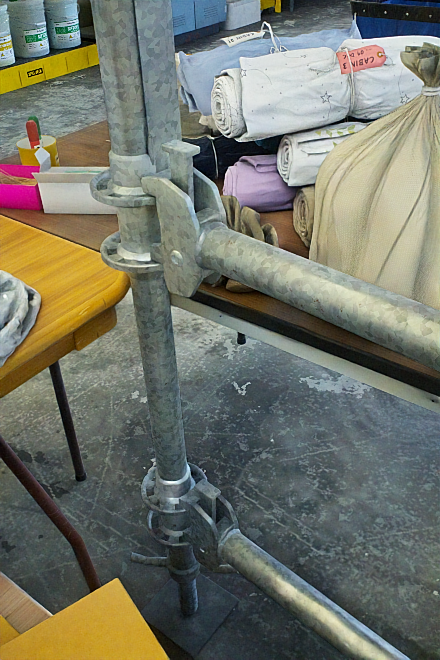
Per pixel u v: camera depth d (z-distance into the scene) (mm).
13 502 1576
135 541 1471
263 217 1126
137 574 1402
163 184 714
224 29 6024
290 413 1792
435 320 566
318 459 1650
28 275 935
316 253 861
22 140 1323
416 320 572
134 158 742
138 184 758
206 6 5590
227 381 1914
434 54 718
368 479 1590
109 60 683
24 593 408
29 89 4618
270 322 882
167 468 1049
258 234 895
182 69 1154
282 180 1105
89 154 1412
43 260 970
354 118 1140
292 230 1081
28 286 859
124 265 794
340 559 1412
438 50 710
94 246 1063
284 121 992
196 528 1067
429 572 1377
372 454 1657
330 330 847
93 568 1298
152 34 684
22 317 791
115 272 932
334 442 1696
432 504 1521
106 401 1864
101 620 366
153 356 914
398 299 593
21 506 1565
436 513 1500
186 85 1160
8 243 1019
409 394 810
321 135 1010
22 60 4717
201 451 1689
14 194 1177
